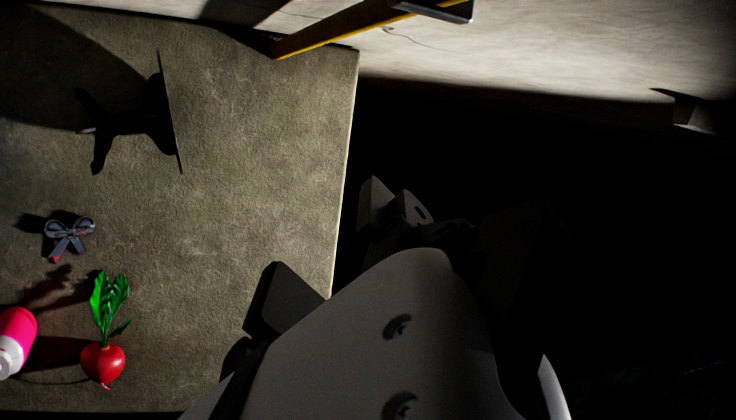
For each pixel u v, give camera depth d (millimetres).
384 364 77
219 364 610
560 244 106
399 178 1647
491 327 92
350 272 1627
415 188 1676
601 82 604
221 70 560
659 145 1581
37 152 491
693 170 2317
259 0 431
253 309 169
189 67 545
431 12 267
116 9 509
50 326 519
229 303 604
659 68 458
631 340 2306
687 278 2436
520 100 969
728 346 2794
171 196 559
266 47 577
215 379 610
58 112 494
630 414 2425
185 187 564
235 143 580
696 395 2718
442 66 691
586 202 2015
